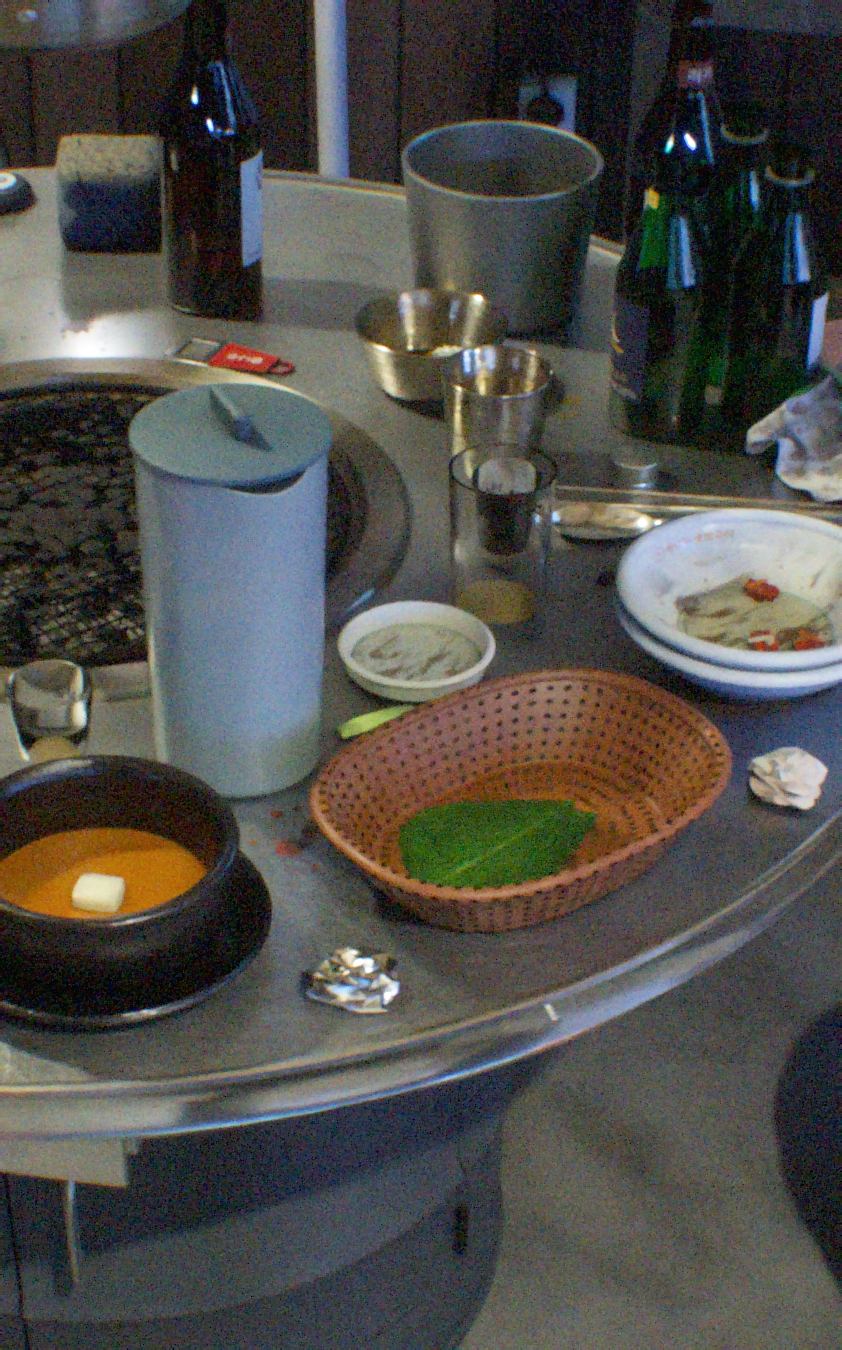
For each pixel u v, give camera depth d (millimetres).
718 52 3066
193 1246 1806
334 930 1448
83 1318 1828
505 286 1960
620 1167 2249
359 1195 1854
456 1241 2008
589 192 1945
